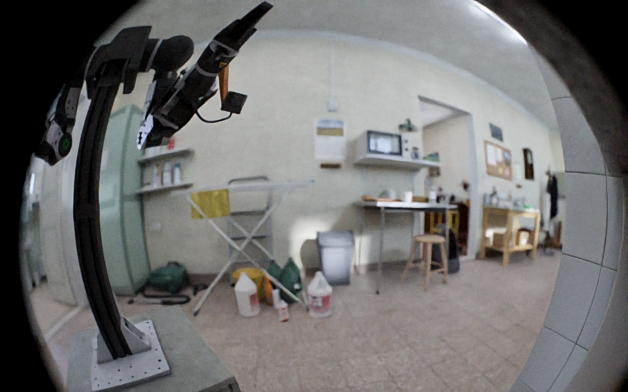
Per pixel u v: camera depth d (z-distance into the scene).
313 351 1.069
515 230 2.842
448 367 0.861
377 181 2.212
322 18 1.406
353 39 1.787
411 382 0.805
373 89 1.994
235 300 1.633
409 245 2.443
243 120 1.773
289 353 1.041
